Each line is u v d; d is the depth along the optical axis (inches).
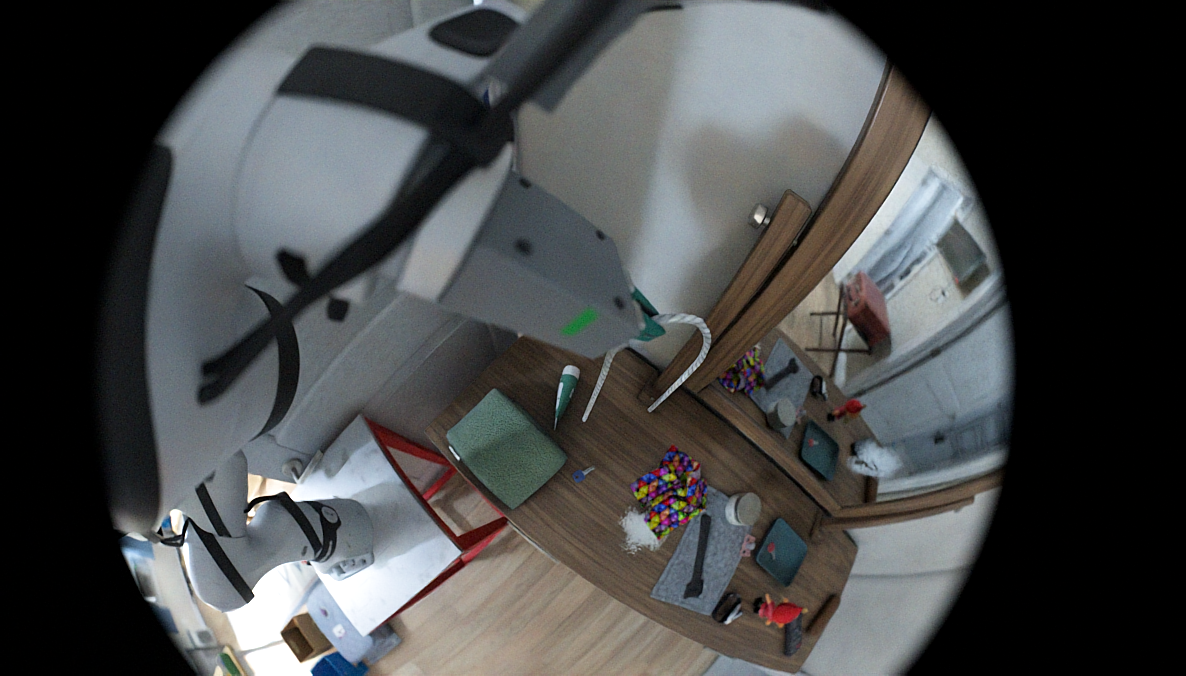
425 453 32.71
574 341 4.63
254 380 2.42
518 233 3.12
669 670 28.75
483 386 23.34
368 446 19.03
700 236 12.73
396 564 14.76
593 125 11.01
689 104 6.88
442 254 2.57
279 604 26.42
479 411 20.65
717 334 13.57
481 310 3.58
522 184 3.71
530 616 37.62
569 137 12.61
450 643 33.07
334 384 17.67
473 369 37.47
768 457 20.68
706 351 7.63
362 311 17.17
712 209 10.89
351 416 21.10
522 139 14.59
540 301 3.51
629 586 15.69
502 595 39.68
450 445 20.86
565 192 16.79
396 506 16.97
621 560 16.75
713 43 3.18
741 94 4.78
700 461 20.18
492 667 30.78
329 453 18.41
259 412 2.76
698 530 17.31
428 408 32.83
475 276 2.94
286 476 15.33
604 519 18.33
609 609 38.17
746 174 7.99
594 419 22.05
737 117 5.92
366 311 17.58
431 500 48.14
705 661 28.42
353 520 14.47
